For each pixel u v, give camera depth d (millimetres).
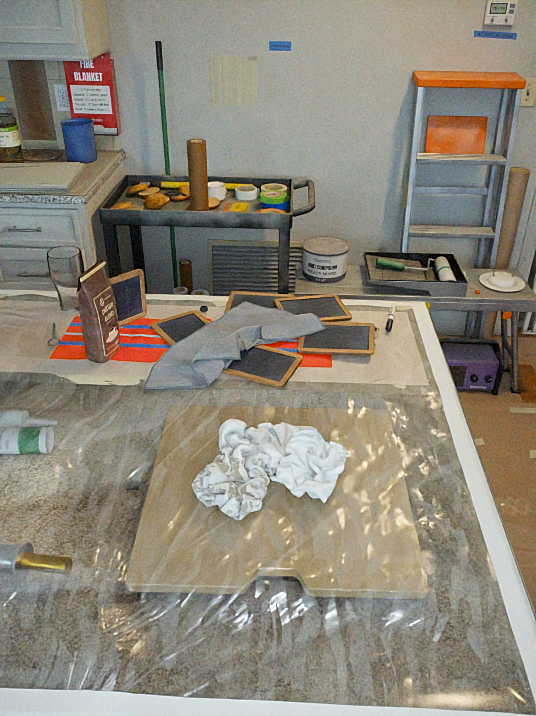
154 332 1545
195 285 3289
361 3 2578
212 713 780
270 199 2593
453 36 2627
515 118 2633
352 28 2628
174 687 807
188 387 1331
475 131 2792
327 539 989
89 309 1352
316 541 985
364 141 2867
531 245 3082
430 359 1458
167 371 1392
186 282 3044
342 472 1116
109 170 2684
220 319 1595
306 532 1000
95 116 2792
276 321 1577
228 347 1408
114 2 2614
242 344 1424
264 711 782
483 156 2731
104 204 2539
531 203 2985
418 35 2631
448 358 2846
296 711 783
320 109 2802
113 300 1405
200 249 3181
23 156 2799
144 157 2948
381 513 1036
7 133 2602
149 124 2868
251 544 979
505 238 2943
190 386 1331
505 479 2441
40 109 2844
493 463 2517
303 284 2713
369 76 2722
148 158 2950
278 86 2759
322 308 1643
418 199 2998
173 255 3122
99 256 2650
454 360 2836
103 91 2735
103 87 2726
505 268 3029
